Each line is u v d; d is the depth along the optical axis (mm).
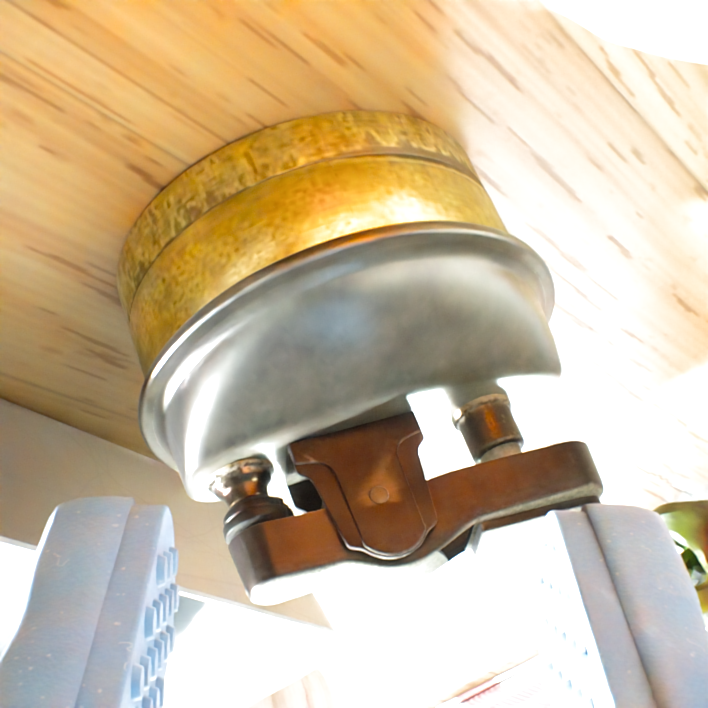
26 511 169
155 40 145
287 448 162
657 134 192
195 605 252
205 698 248
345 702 374
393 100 166
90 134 154
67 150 155
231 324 154
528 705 431
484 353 163
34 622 110
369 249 151
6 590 240
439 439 175
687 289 235
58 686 101
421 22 157
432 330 158
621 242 214
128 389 202
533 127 181
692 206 212
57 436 190
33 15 137
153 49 146
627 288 227
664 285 231
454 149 173
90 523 124
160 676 126
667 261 224
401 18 155
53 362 189
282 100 160
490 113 175
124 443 215
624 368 253
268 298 152
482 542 161
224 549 212
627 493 310
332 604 306
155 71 149
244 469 161
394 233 151
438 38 160
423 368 160
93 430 208
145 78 149
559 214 201
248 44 150
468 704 405
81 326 184
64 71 144
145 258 166
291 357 154
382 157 161
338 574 158
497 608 349
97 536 121
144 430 168
